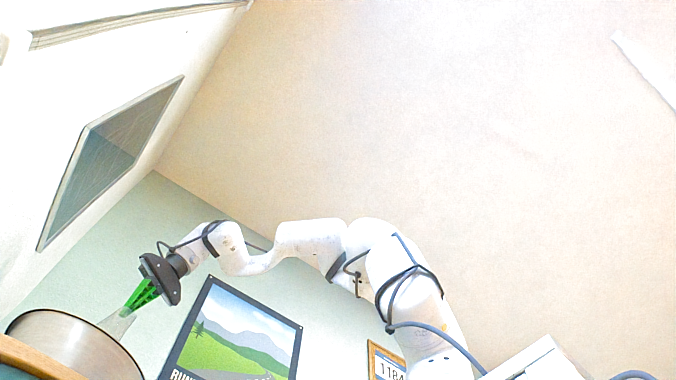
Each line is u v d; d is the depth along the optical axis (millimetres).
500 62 1925
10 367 543
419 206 2238
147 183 2076
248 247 2184
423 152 2113
